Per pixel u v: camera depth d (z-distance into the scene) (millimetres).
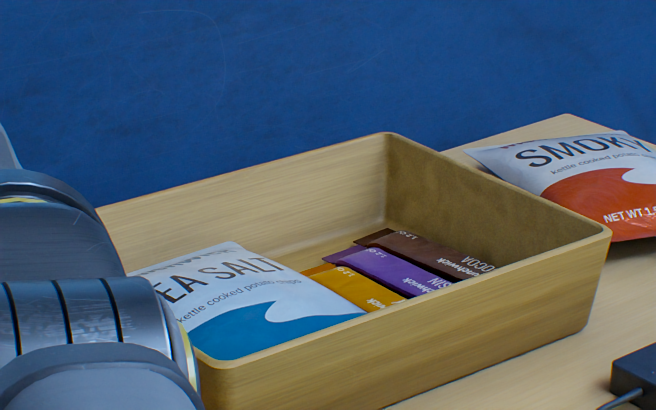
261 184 1144
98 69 1235
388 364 967
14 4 1171
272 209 1154
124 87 1255
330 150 1175
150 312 438
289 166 1155
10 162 558
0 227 487
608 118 1647
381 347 956
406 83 1449
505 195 1120
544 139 1298
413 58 1445
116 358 393
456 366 1009
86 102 1237
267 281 1028
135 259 1093
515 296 1015
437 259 1129
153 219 1095
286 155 1384
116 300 439
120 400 372
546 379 1022
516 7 1510
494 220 1131
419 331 972
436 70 1468
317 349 923
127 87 1257
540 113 1578
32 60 1195
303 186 1167
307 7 1348
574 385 1016
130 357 395
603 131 1414
